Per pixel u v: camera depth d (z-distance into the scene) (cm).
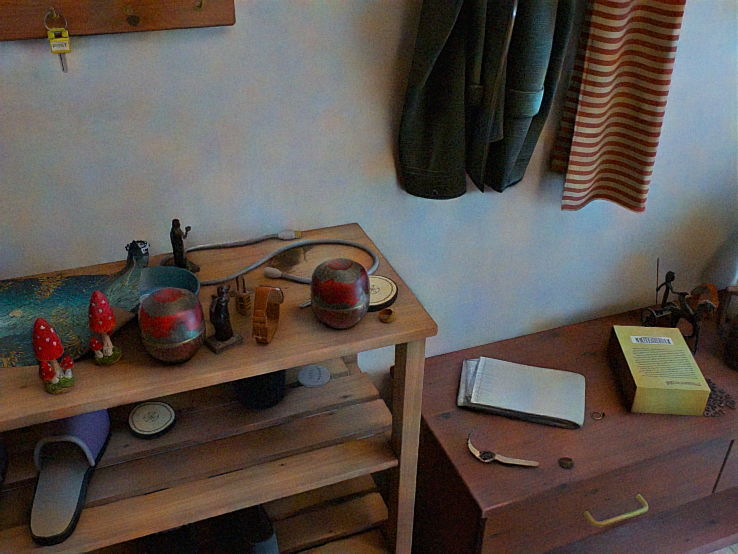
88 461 107.8
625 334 143.3
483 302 146.4
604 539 156.1
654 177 146.0
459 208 132.3
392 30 110.7
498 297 147.2
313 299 95.2
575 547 154.3
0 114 96.9
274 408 121.3
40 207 105.0
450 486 126.8
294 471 109.6
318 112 113.1
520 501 115.7
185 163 109.5
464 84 110.8
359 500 134.3
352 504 133.4
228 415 119.7
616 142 129.4
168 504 103.9
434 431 128.0
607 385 139.3
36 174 102.5
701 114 142.1
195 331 88.1
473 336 150.3
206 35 101.3
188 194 112.2
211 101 106.2
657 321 152.8
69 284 105.5
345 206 123.4
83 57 97.1
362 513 131.7
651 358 136.9
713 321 158.0
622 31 115.2
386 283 105.3
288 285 106.4
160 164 108.2
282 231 117.6
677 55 132.7
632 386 132.3
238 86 106.5
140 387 86.7
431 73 114.6
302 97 110.9
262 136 111.8
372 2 107.4
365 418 119.6
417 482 143.1
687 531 158.3
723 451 132.3
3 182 101.4
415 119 117.8
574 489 119.6
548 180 136.5
